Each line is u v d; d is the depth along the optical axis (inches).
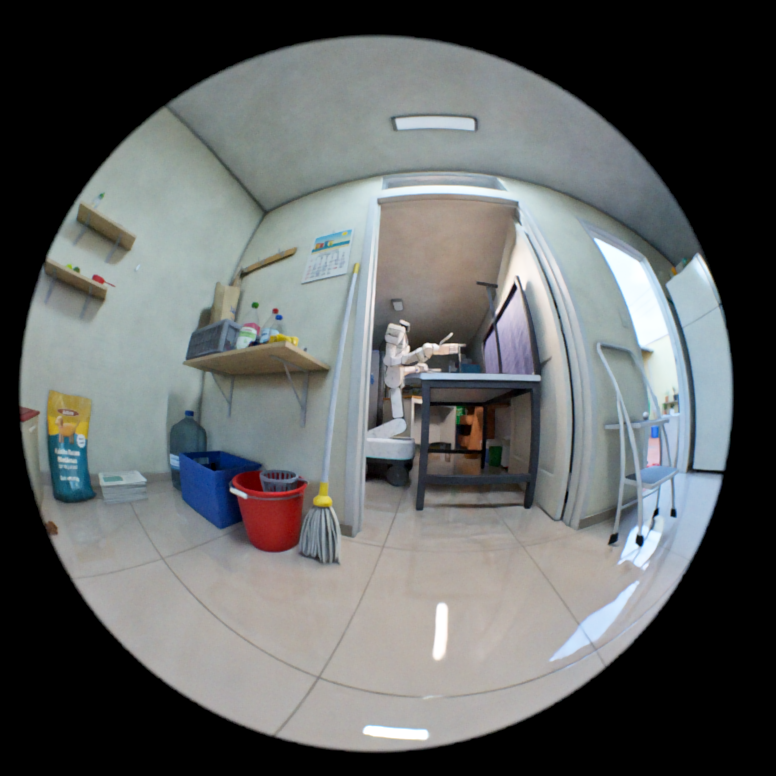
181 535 16.10
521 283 41.90
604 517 17.17
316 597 14.38
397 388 72.31
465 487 57.10
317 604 13.28
